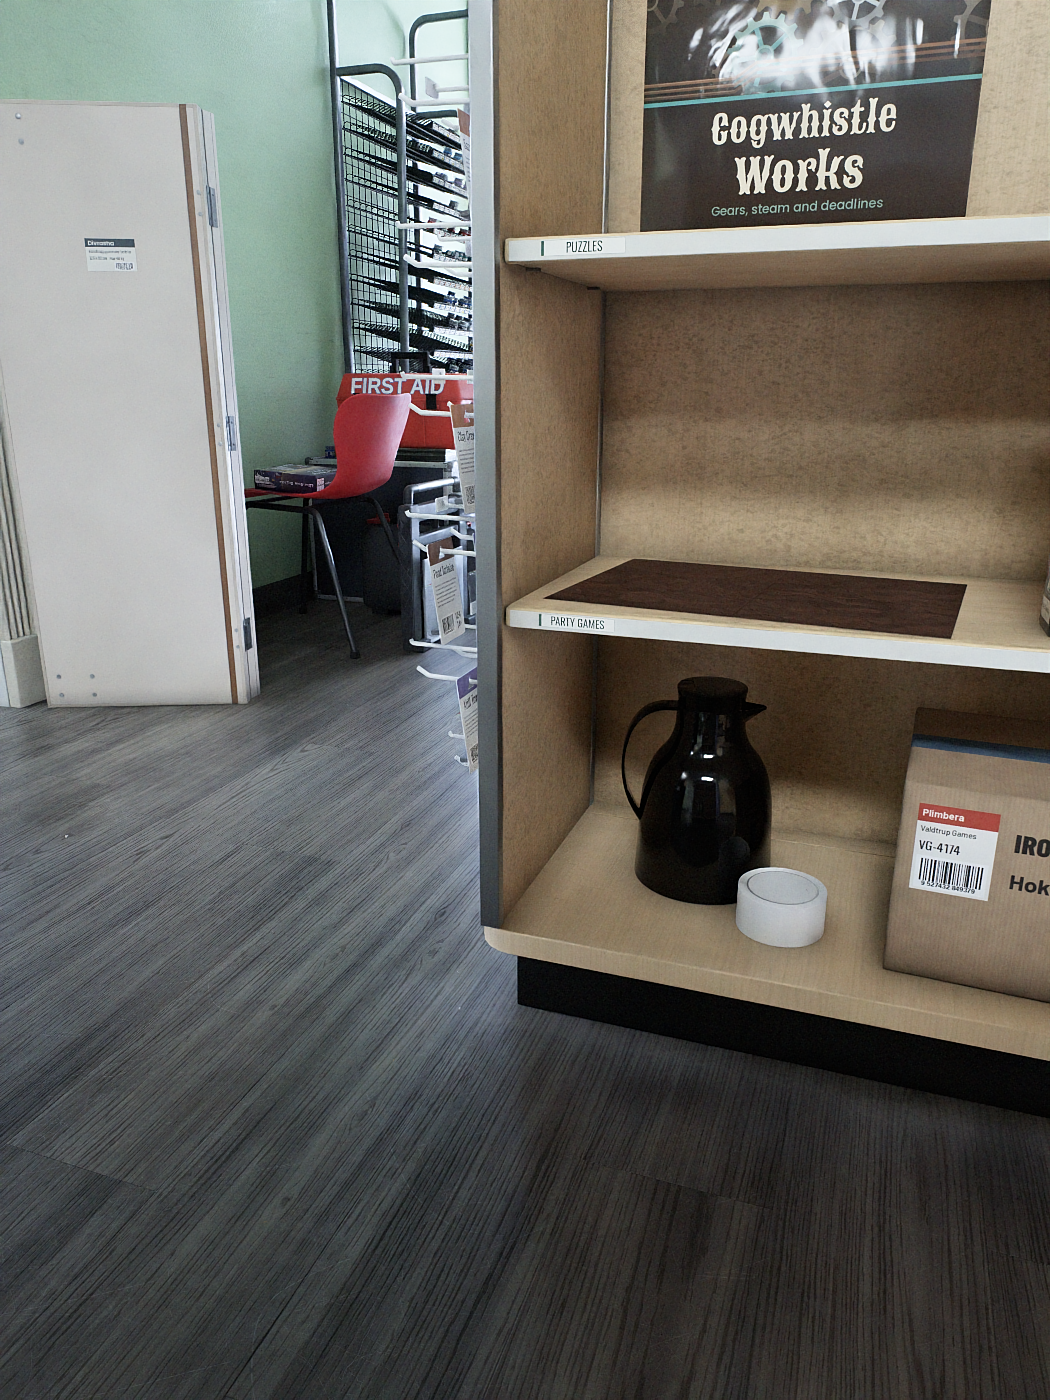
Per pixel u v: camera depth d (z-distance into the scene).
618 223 1.270
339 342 3.542
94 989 1.256
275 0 3.007
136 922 1.413
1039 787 0.998
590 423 1.299
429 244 4.113
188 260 2.087
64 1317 0.815
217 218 2.124
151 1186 0.948
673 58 0.926
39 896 1.484
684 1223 0.909
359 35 3.459
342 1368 0.774
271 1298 0.833
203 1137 1.010
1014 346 1.162
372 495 3.338
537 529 1.147
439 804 1.814
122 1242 0.886
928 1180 0.959
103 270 2.080
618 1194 0.941
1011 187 1.120
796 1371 0.773
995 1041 0.993
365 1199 0.934
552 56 1.038
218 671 2.351
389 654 2.820
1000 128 1.108
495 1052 1.140
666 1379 0.766
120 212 2.051
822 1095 1.073
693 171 0.947
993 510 1.217
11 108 1.982
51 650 2.307
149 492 2.219
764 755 1.402
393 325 3.898
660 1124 1.030
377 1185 0.951
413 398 3.222
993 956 1.029
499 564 1.038
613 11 1.205
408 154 3.638
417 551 2.791
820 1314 0.820
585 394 1.266
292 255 3.222
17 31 2.181
